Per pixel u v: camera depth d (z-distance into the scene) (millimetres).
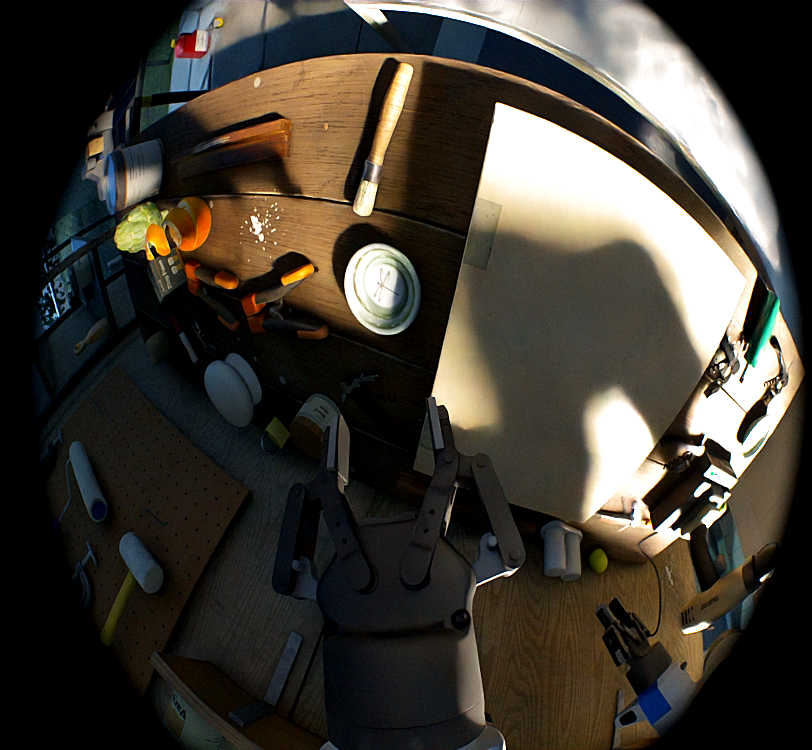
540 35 180
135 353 619
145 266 435
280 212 292
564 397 248
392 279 296
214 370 410
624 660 193
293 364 430
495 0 164
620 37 129
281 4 516
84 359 493
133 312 761
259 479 509
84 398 409
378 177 234
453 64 164
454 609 98
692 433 269
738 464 248
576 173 147
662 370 194
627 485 361
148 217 271
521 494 342
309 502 144
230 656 254
